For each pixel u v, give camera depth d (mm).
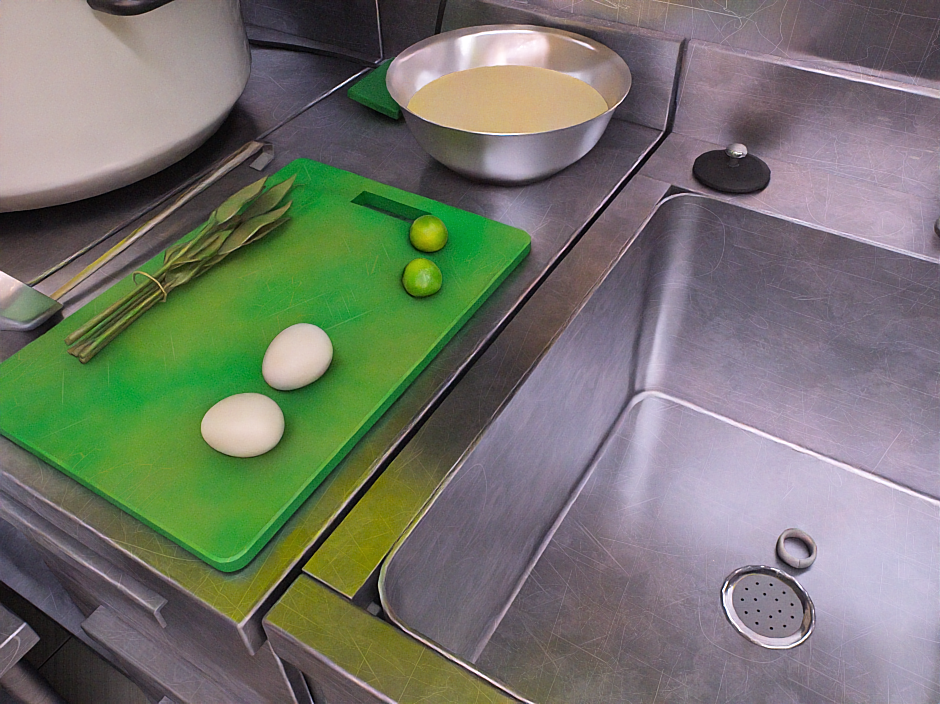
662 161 829
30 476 546
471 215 737
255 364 600
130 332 629
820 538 822
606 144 855
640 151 844
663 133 873
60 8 637
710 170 797
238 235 688
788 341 831
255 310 645
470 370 613
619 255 715
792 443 909
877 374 798
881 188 786
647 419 942
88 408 571
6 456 559
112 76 692
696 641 745
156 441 548
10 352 636
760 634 748
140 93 718
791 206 766
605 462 897
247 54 864
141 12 635
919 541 818
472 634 716
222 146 865
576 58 848
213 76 786
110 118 710
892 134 753
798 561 789
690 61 813
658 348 924
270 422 515
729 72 799
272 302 652
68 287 684
